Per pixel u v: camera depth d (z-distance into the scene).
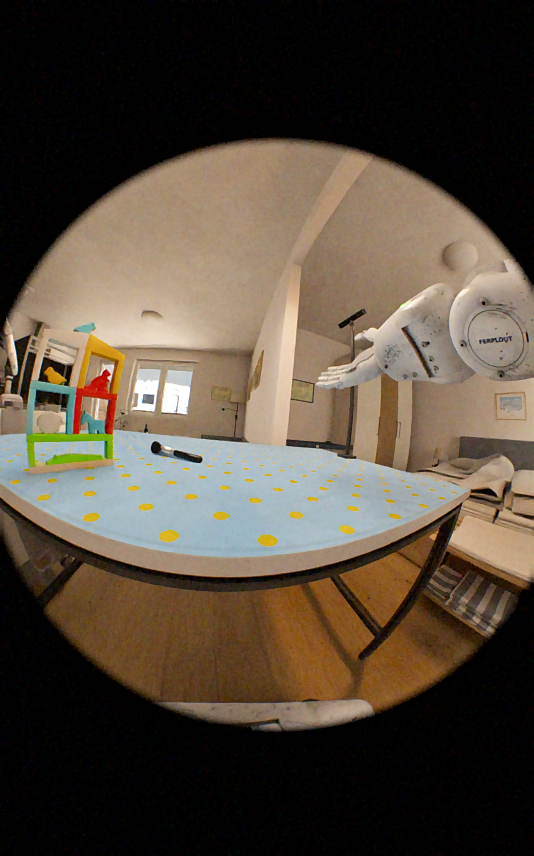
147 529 0.091
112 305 1.396
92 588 0.291
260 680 0.188
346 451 0.651
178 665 0.175
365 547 0.118
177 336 2.757
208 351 3.566
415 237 0.509
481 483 0.629
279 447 0.822
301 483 0.268
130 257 0.767
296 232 0.815
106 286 1.000
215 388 3.702
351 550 0.113
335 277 1.293
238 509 0.156
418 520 0.141
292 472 0.339
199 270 1.243
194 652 0.252
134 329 2.221
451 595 0.281
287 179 0.320
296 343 2.476
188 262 1.095
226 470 0.296
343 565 0.127
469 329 0.060
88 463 0.151
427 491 0.228
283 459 0.486
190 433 3.603
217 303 1.888
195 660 0.219
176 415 3.556
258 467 0.352
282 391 1.059
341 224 0.655
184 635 0.312
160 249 0.822
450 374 0.112
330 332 2.439
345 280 1.303
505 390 0.966
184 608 0.446
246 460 0.413
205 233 0.778
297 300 1.053
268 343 1.584
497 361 0.052
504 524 0.292
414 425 2.677
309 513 0.162
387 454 2.378
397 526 0.130
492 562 0.172
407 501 0.190
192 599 0.510
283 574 0.117
